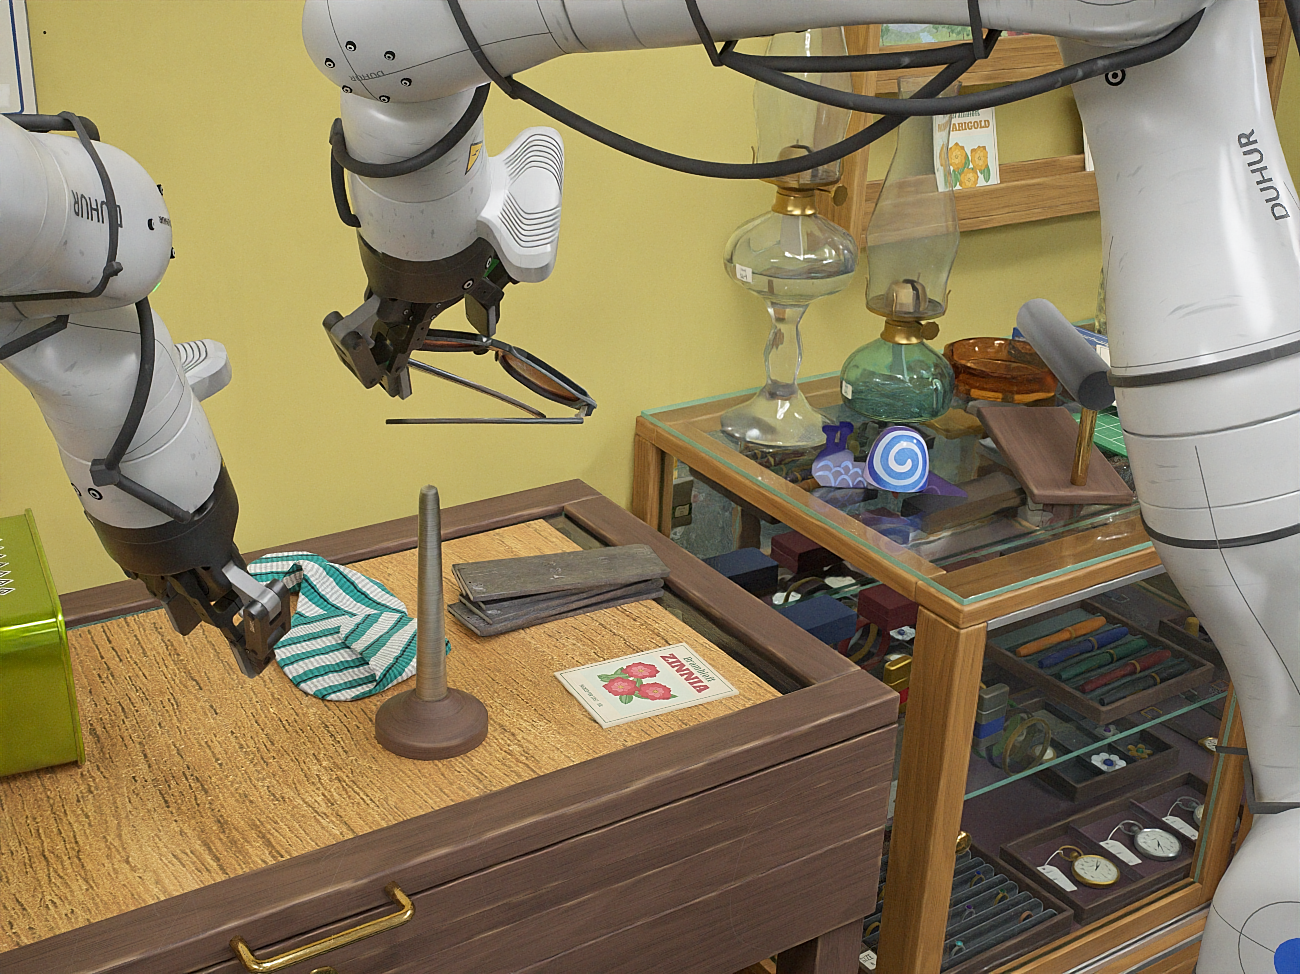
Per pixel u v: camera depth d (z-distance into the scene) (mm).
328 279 1410
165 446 825
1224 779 1679
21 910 995
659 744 1176
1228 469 651
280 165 1350
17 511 1330
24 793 1103
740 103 1586
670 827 1163
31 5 1201
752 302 1683
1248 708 744
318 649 1276
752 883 1235
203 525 875
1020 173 1779
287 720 1197
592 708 1225
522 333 1540
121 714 1195
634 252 1579
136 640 1293
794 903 1272
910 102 655
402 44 714
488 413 1551
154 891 1016
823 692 1251
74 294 704
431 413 1516
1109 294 692
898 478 1444
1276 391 641
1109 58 624
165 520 855
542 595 1339
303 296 1403
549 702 1235
